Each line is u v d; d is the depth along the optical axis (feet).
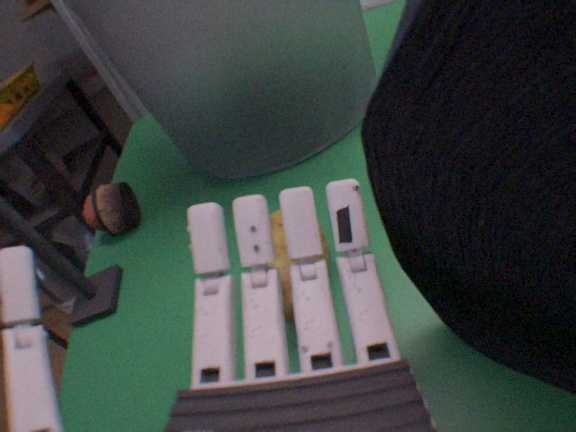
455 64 0.269
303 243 0.485
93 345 1.043
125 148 2.047
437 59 0.278
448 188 0.382
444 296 0.562
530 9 0.194
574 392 0.496
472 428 0.549
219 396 0.335
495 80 0.254
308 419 0.287
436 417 0.592
